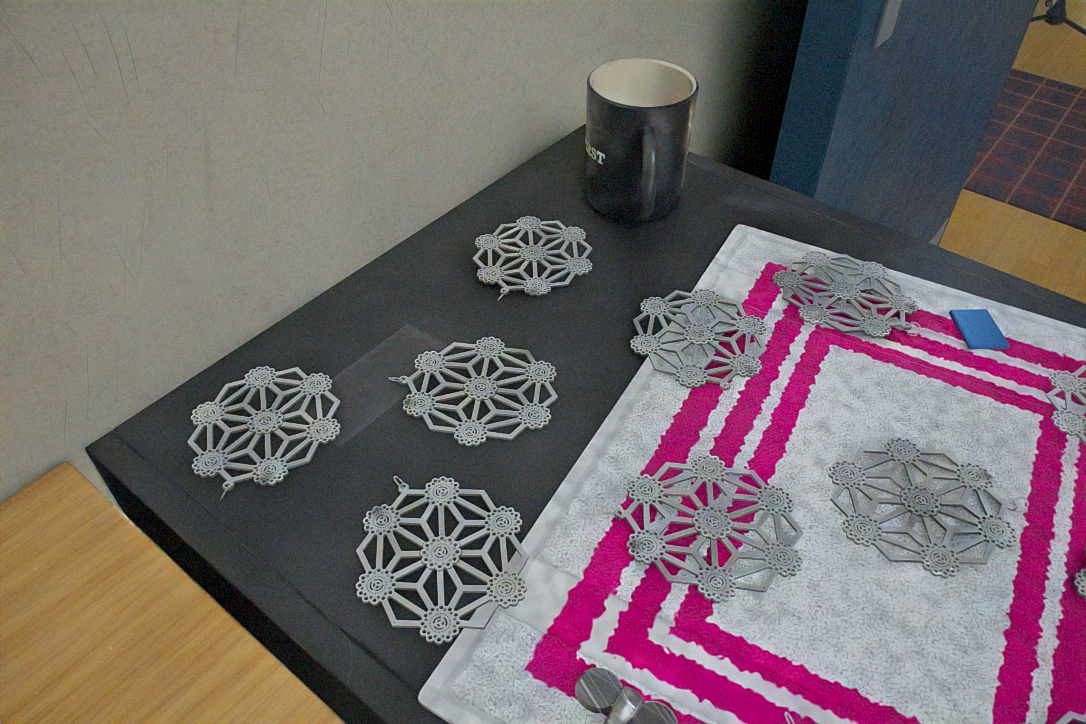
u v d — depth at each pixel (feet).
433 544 1.358
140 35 1.338
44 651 1.240
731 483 1.453
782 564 1.333
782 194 2.148
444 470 1.494
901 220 4.488
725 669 1.214
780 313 1.789
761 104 3.623
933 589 1.309
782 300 1.821
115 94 1.349
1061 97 8.875
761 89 3.547
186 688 1.201
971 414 1.580
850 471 1.469
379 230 2.013
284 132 1.656
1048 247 6.935
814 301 1.801
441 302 1.830
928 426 1.557
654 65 2.003
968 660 1.224
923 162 4.253
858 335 1.740
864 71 2.707
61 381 1.504
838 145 2.849
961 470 1.464
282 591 1.317
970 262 1.945
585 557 1.350
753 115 3.606
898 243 1.997
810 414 1.578
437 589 1.321
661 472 1.458
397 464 1.503
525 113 2.273
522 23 2.092
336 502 1.442
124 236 1.476
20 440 1.490
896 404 1.598
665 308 1.790
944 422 1.565
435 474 1.487
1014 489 1.452
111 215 1.438
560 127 2.442
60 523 1.406
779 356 1.693
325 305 1.821
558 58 2.281
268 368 1.669
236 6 1.450
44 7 1.206
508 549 1.375
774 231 2.030
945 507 1.424
